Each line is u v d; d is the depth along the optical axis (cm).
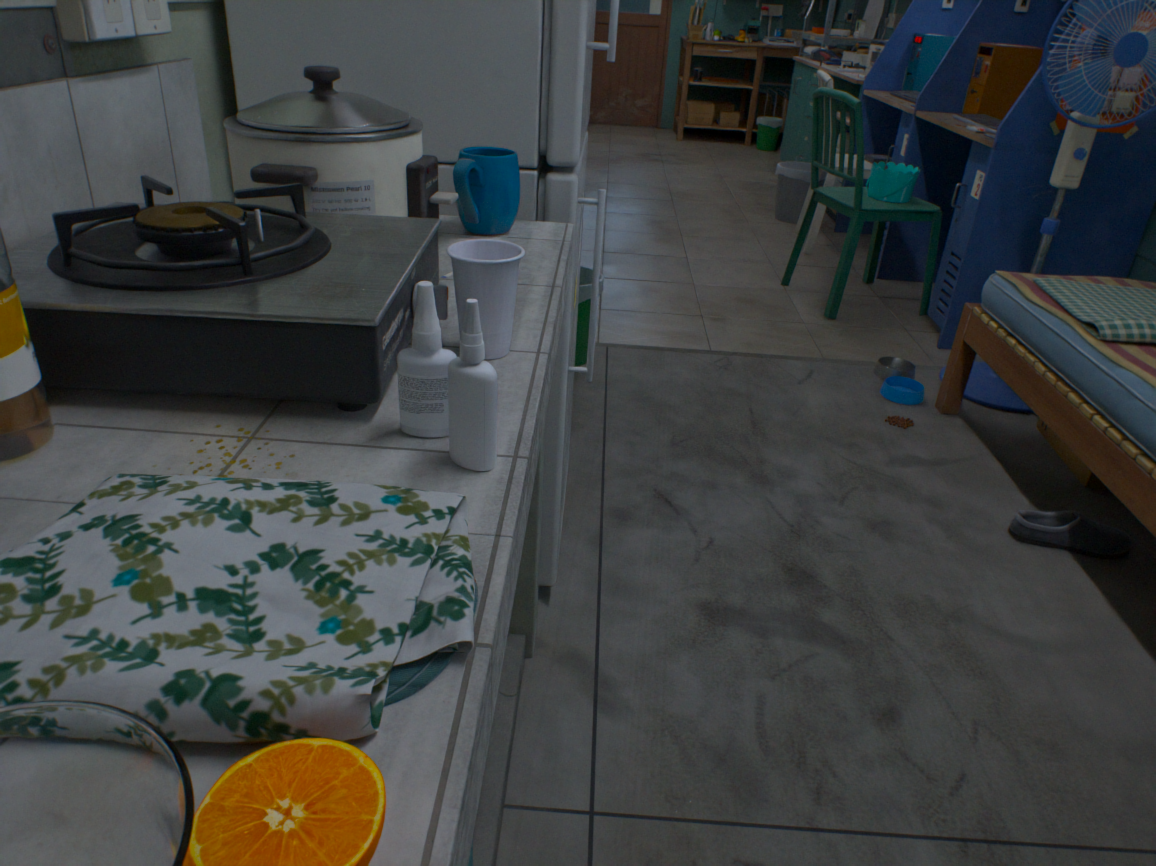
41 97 84.2
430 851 33.1
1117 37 214.5
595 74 748.0
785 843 122.6
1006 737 142.7
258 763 32.7
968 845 123.7
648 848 120.8
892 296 358.6
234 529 46.8
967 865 120.7
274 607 42.9
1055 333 196.8
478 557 50.3
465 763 37.0
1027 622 170.3
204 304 61.2
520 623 149.9
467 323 54.8
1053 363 196.2
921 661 158.6
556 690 147.3
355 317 60.5
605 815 125.3
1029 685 154.2
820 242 432.6
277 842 29.7
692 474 216.2
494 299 73.3
